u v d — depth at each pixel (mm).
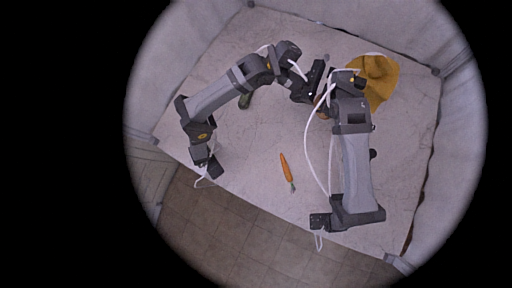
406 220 690
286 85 481
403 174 751
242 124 809
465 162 539
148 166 1111
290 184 733
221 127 803
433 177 710
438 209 590
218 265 1289
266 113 827
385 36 895
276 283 1263
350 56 934
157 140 759
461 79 739
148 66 649
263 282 1262
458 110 710
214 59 919
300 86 490
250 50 937
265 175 743
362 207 301
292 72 475
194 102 381
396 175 749
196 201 1453
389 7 735
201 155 601
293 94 517
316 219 684
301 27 992
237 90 403
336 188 731
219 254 1322
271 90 864
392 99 861
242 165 753
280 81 469
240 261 1313
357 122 348
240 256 1327
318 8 923
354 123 354
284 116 824
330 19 943
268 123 813
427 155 777
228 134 794
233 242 1361
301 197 718
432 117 836
